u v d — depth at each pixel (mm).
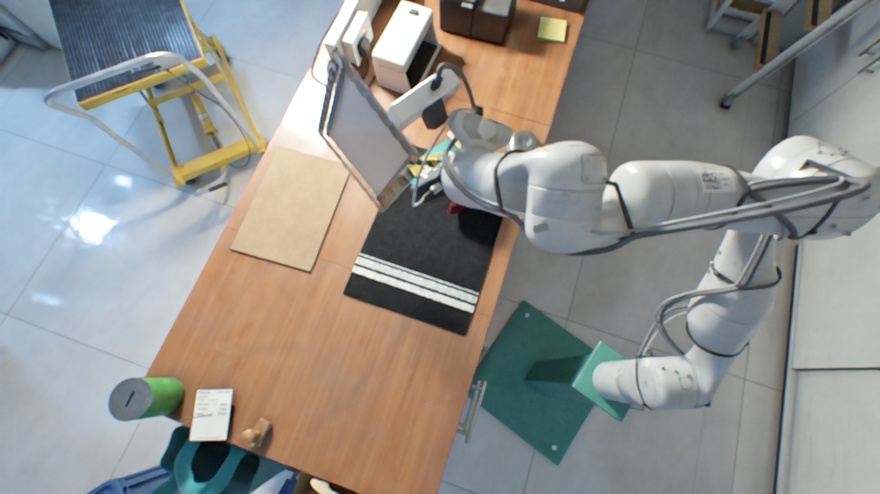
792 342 1758
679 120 2178
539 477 1671
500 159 429
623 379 847
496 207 434
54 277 1896
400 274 988
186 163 1956
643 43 2326
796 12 2103
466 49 1193
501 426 1726
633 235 378
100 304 1862
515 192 434
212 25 2335
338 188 1054
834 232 439
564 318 1864
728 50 2317
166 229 1971
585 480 1669
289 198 1044
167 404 852
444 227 1025
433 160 606
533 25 1221
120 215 1990
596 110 2191
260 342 943
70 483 1649
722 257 559
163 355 932
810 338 1680
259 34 2319
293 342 943
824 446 1498
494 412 1731
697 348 697
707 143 2138
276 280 986
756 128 2168
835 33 1965
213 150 2004
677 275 1927
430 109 474
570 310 1874
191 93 2028
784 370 1802
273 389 913
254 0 2391
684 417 1744
